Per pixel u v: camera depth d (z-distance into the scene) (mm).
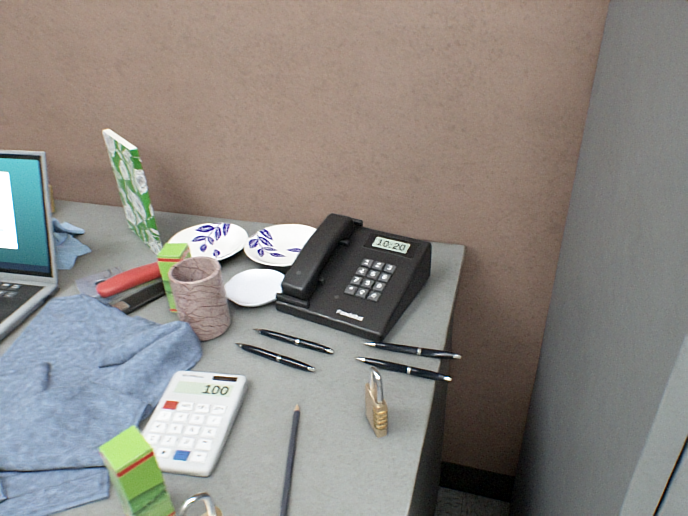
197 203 1167
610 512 425
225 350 794
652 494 382
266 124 1021
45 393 658
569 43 806
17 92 1154
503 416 1225
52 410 652
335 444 642
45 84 1122
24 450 621
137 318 837
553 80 838
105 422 669
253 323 845
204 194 1149
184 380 717
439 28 848
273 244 1030
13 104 1174
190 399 690
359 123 966
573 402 648
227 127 1049
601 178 648
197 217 1166
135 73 1047
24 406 657
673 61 408
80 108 1128
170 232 1112
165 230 1121
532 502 916
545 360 985
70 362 779
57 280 934
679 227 347
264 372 751
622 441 417
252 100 1004
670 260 357
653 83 459
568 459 634
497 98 876
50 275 932
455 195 984
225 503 582
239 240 1031
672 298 344
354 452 631
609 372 486
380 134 966
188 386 708
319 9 886
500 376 1169
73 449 628
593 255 637
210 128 1061
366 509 569
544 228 967
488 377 1180
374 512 566
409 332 812
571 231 854
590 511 492
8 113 1191
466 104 895
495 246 1013
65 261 1018
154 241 1022
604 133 666
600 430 493
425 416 673
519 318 1079
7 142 1237
